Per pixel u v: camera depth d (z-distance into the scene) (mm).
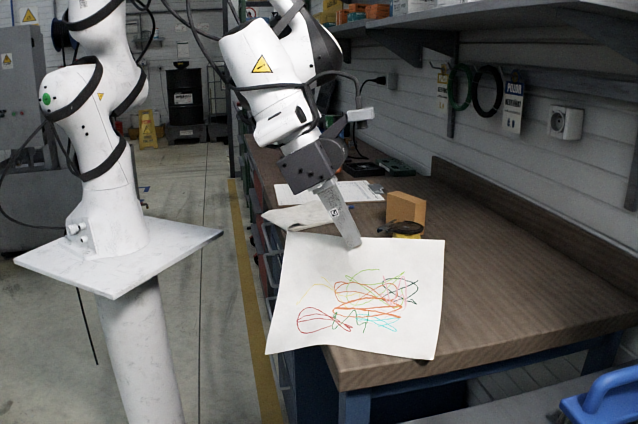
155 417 1054
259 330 2247
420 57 1554
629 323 712
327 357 655
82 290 2590
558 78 883
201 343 2132
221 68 6759
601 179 822
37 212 2895
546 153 981
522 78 1002
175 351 2065
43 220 2924
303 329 705
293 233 779
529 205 1035
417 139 1668
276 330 737
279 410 1717
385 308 709
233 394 1800
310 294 758
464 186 1332
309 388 1230
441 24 1057
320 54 678
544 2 568
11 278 2704
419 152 1662
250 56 596
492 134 1192
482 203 1242
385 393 664
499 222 1116
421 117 1614
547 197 992
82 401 1703
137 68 877
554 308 723
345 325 689
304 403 1246
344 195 1312
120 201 883
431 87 1511
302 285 765
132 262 872
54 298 2486
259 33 597
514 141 1099
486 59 1170
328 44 678
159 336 1015
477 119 1254
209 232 1024
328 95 2674
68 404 1678
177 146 6883
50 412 1624
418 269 702
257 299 2537
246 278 2775
